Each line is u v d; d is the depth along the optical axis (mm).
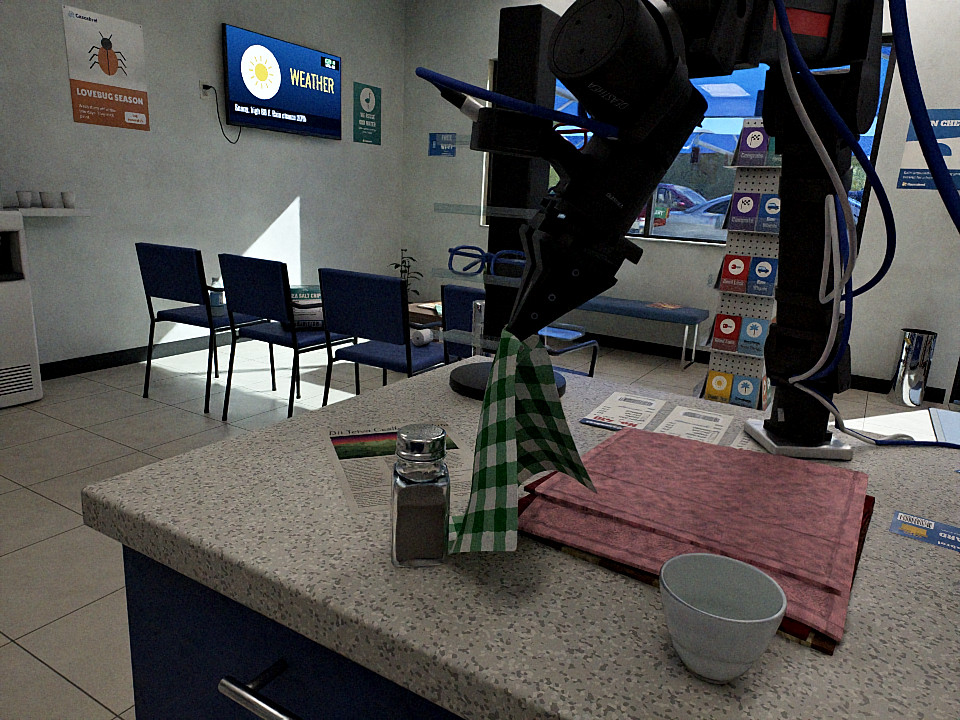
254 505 572
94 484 596
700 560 423
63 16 3636
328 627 449
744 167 2639
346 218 5751
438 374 1012
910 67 277
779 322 730
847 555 501
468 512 470
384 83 5881
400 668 420
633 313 4901
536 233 444
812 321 703
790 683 395
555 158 435
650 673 396
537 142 421
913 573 524
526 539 540
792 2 500
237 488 602
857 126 601
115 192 4025
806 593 454
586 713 362
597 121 400
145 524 544
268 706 468
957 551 561
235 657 549
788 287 706
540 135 420
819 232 660
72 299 3915
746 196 2649
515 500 415
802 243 676
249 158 4800
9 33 3442
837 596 458
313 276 5530
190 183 4435
